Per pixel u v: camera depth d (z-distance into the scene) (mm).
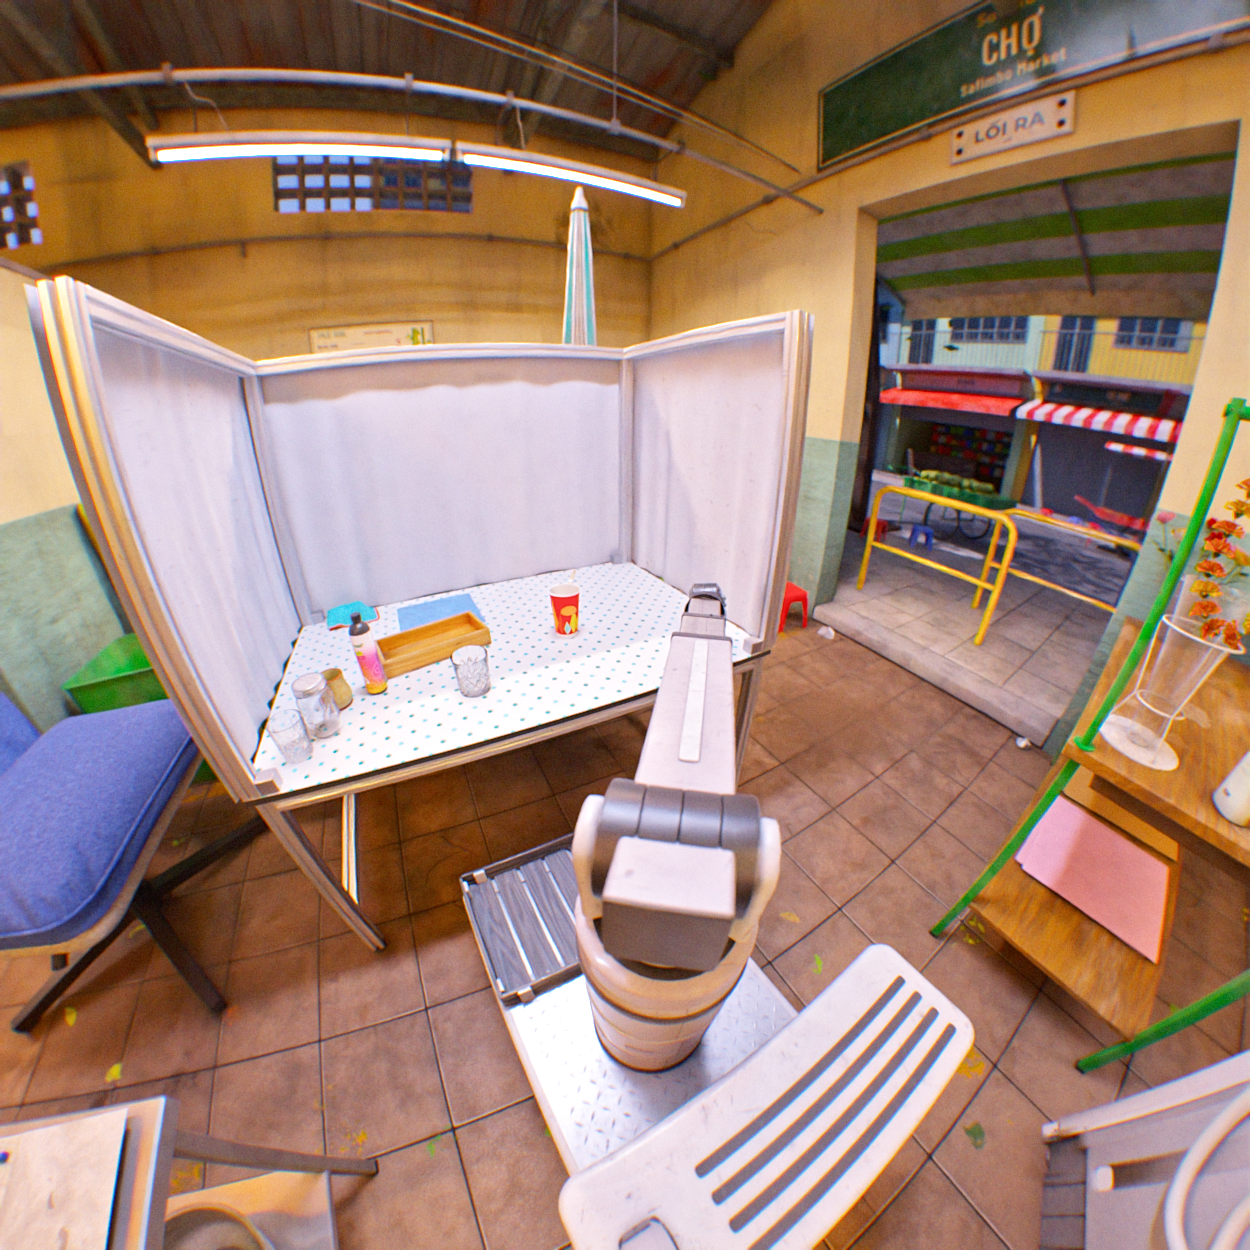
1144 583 1141
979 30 845
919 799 1456
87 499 353
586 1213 218
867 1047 336
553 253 3122
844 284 1999
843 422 2345
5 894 372
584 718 947
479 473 1410
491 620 1310
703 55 1843
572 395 1441
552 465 1530
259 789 622
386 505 1290
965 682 2009
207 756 555
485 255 2893
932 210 2005
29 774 584
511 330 3292
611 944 314
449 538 1448
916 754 1686
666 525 1530
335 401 1085
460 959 967
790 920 1084
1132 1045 462
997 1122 520
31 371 894
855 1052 334
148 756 765
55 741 695
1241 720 595
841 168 1679
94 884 488
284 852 1185
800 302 2306
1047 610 2938
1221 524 351
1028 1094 548
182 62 1103
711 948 290
